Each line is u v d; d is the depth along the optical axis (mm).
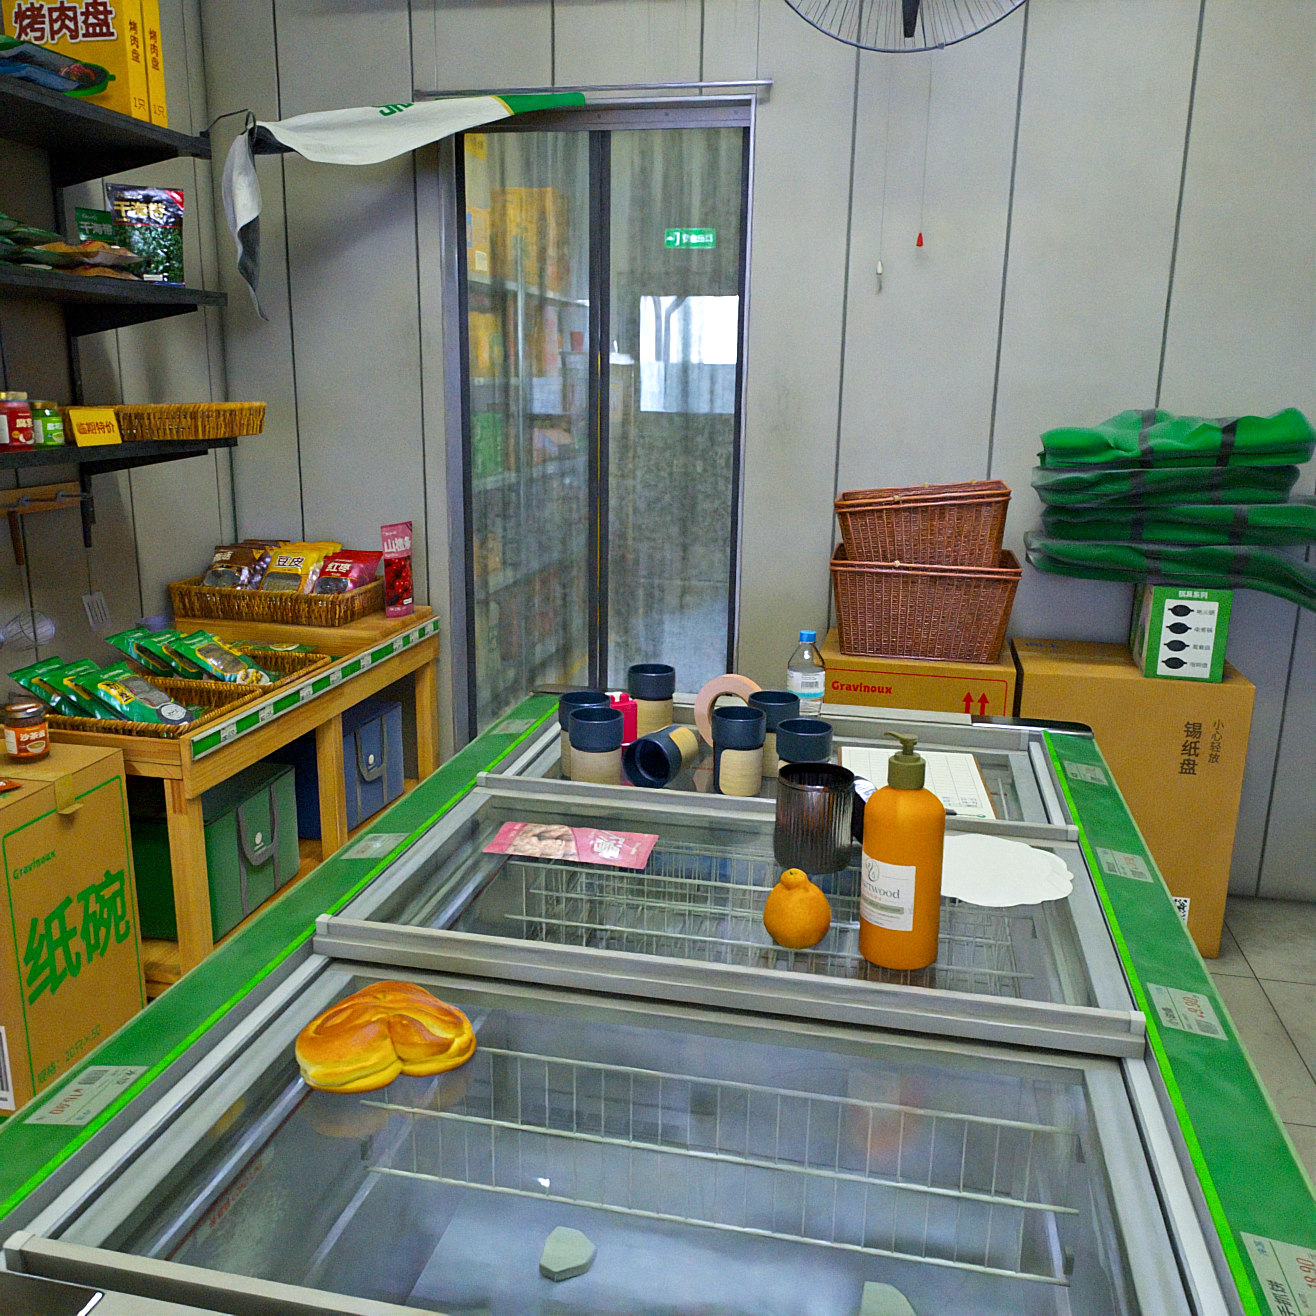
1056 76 2916
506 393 6034
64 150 2777
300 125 2930
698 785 2093
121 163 2778
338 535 3613
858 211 3085
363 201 3357
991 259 3044
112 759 2294
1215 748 2798
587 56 3139
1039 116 2945
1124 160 2927
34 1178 834
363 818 3316
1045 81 2924
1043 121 2945
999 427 3134
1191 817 2847
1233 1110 951
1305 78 2807
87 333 2898
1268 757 3183
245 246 2932
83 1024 2252
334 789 3001
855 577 2917
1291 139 2841
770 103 3070
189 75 3309
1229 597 2724
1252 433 2682
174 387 3334
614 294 7622
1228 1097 968
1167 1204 861
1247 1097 972
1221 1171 871
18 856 2049
